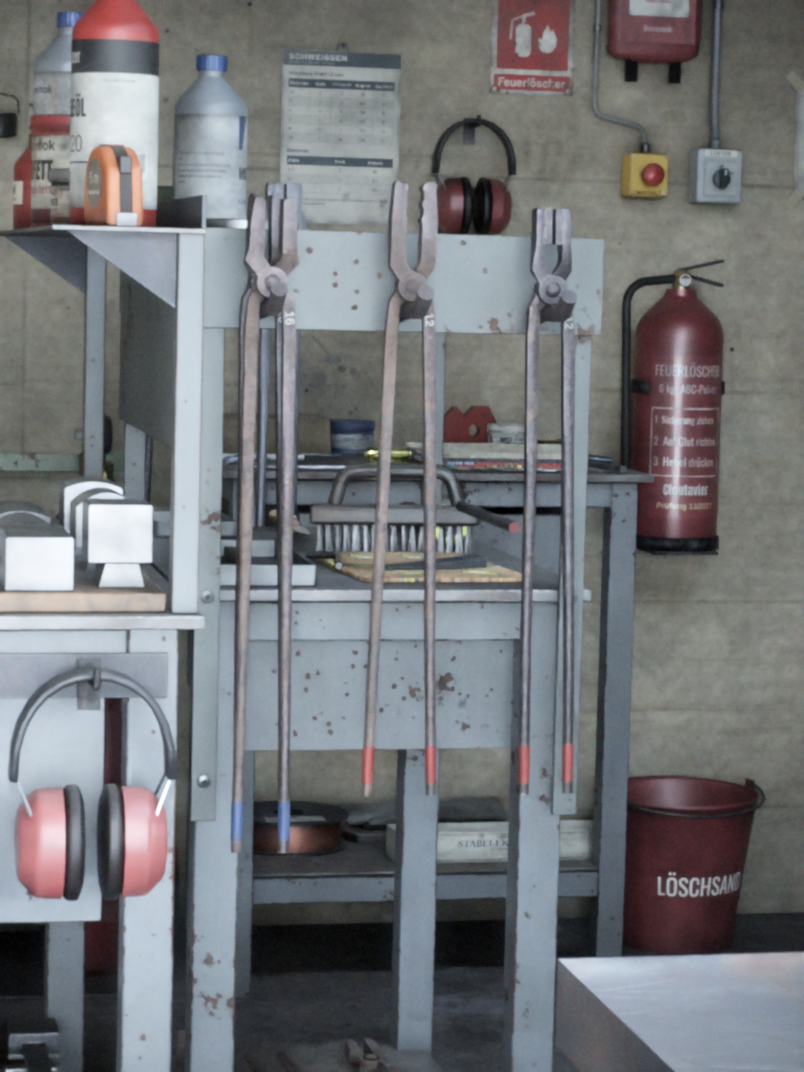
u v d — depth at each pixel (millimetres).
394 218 2633
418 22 4775
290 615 2636
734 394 4962
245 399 2610
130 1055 2468
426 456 2665
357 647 2839
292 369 2610
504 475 4351
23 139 4655
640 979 1371
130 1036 2466
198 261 2402
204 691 2704
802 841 5076
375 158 4779
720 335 4799
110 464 4333
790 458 4996
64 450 4721
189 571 2428
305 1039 4167
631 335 4911
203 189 2960
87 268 3237
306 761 4865
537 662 2802
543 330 2732
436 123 4799
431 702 2693
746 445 4976
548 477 4366
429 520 2672
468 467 4429
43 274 4684
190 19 4693
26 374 4695
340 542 3078
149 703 2375
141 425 3081
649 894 4745
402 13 4767
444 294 2707
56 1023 3247
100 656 2421
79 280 3246
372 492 4332
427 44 4782
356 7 4750
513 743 2838
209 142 2955
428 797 3380
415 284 2641
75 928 3284
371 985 4490
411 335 4828
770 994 1348
